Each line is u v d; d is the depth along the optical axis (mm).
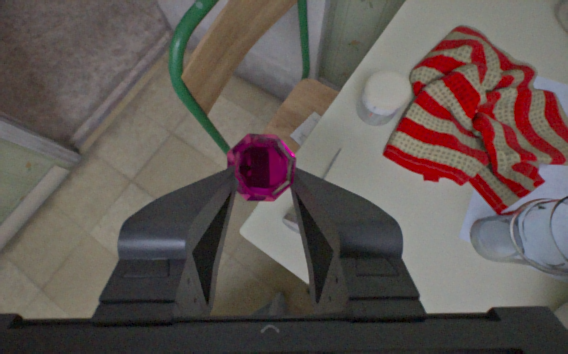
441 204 363
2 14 1512
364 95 358
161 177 1206
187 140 1242
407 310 64
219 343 57
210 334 59
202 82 448
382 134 393
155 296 64
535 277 334
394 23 438
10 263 1158
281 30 854
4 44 1458
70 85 1362
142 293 64
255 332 59
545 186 359
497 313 65
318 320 65
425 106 377
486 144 347
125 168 1229
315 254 109
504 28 422
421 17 437
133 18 1439
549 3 427
